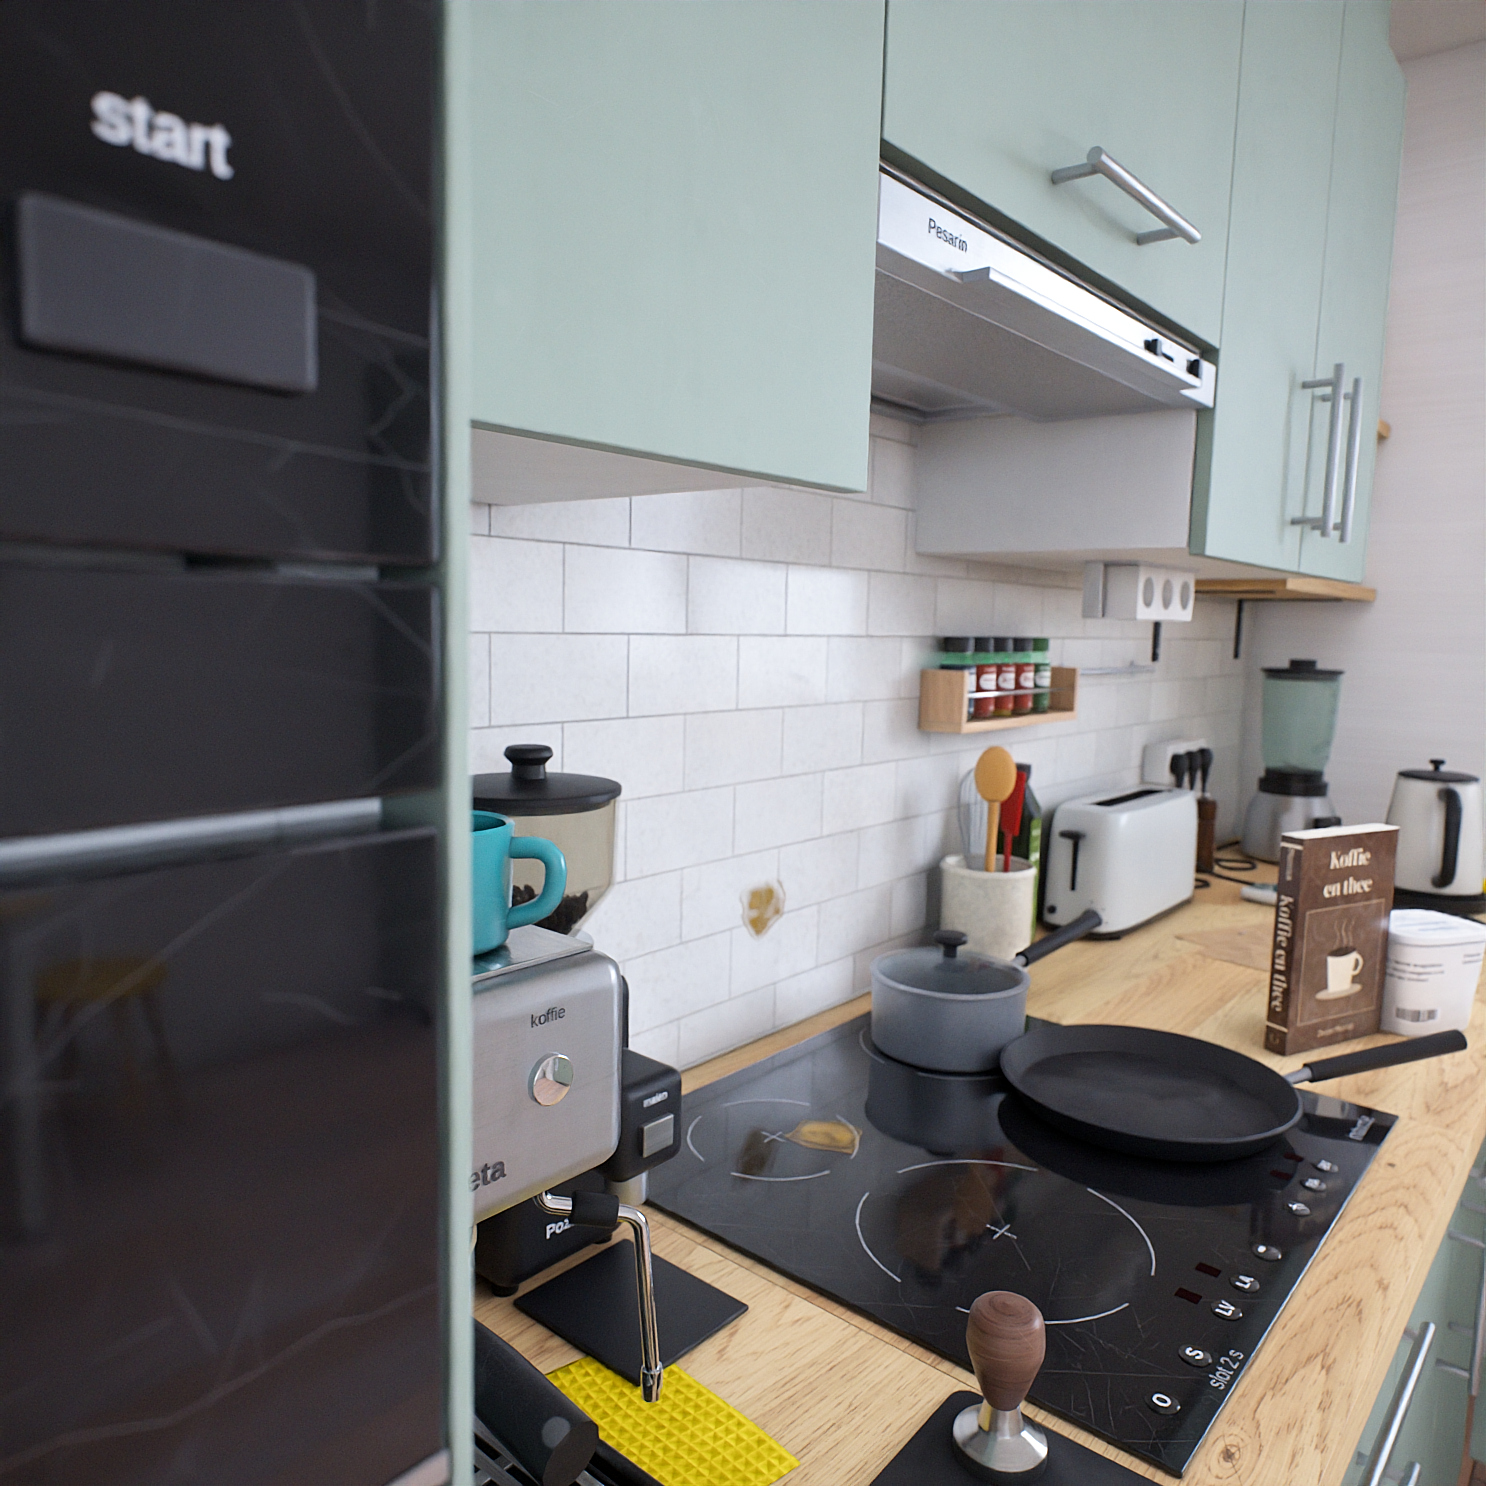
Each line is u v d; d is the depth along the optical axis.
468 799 0.177
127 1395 0.144
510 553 0.874
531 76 0.444
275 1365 0.160
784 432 0.586
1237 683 2.332
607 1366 0.654
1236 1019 1.272
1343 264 1.396
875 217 0.630
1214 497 1.110
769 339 0.570
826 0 0.580
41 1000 0.132
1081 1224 0.816
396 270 0.158
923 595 1.348
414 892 0.170
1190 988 1.379
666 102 0.501
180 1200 0.147
